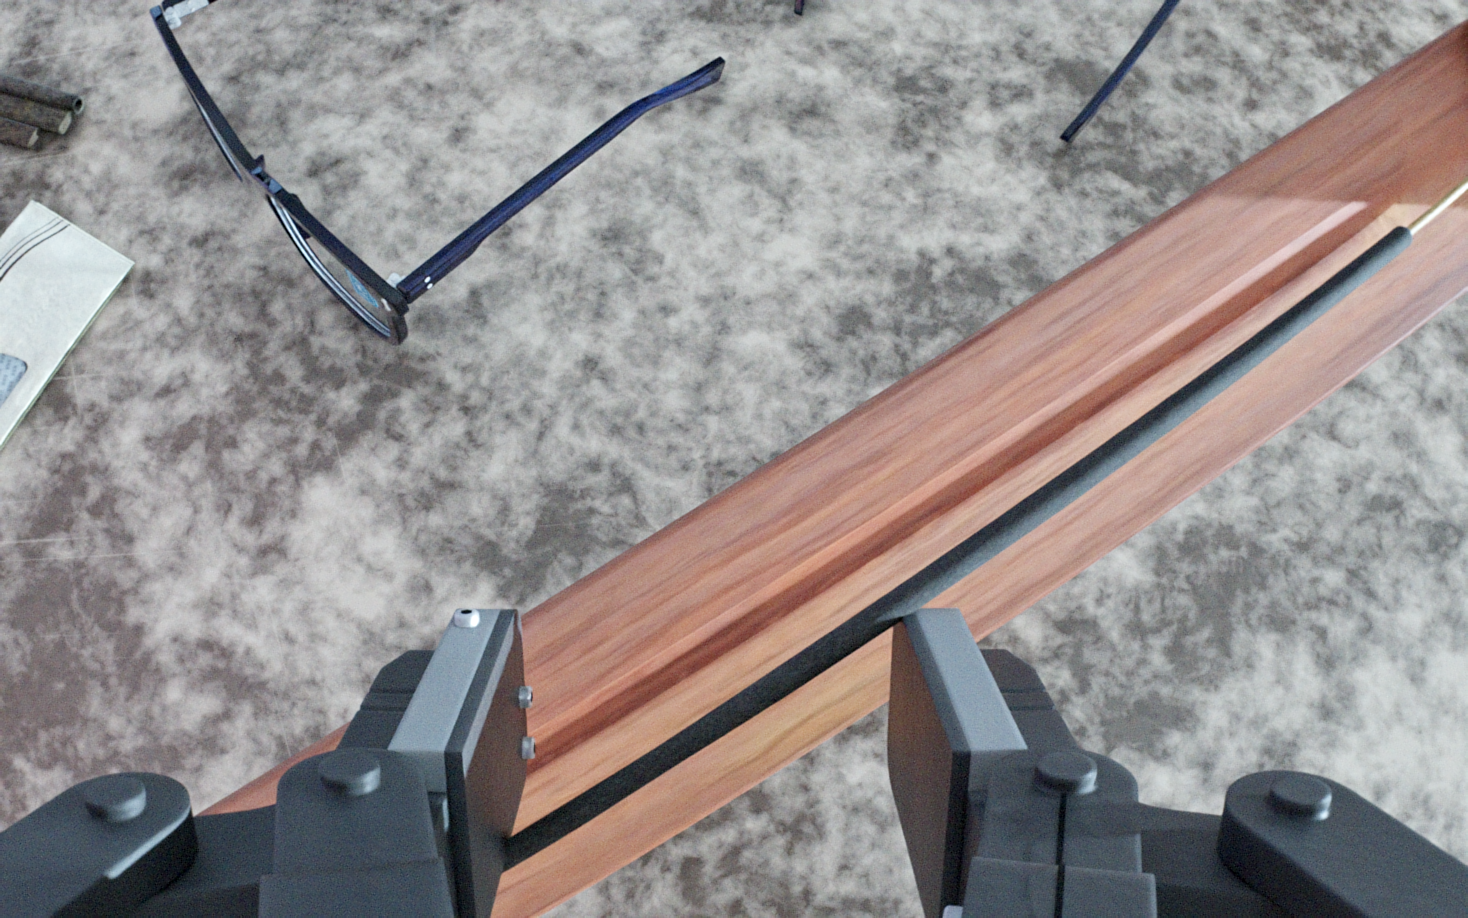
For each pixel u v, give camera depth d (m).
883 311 0.389
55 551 0.373
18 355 0.392
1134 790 0.099
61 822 0.093
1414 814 0.333
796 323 0.389
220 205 0.410
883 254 0.395
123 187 0.414
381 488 0.376
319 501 0.375
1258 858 0.091
